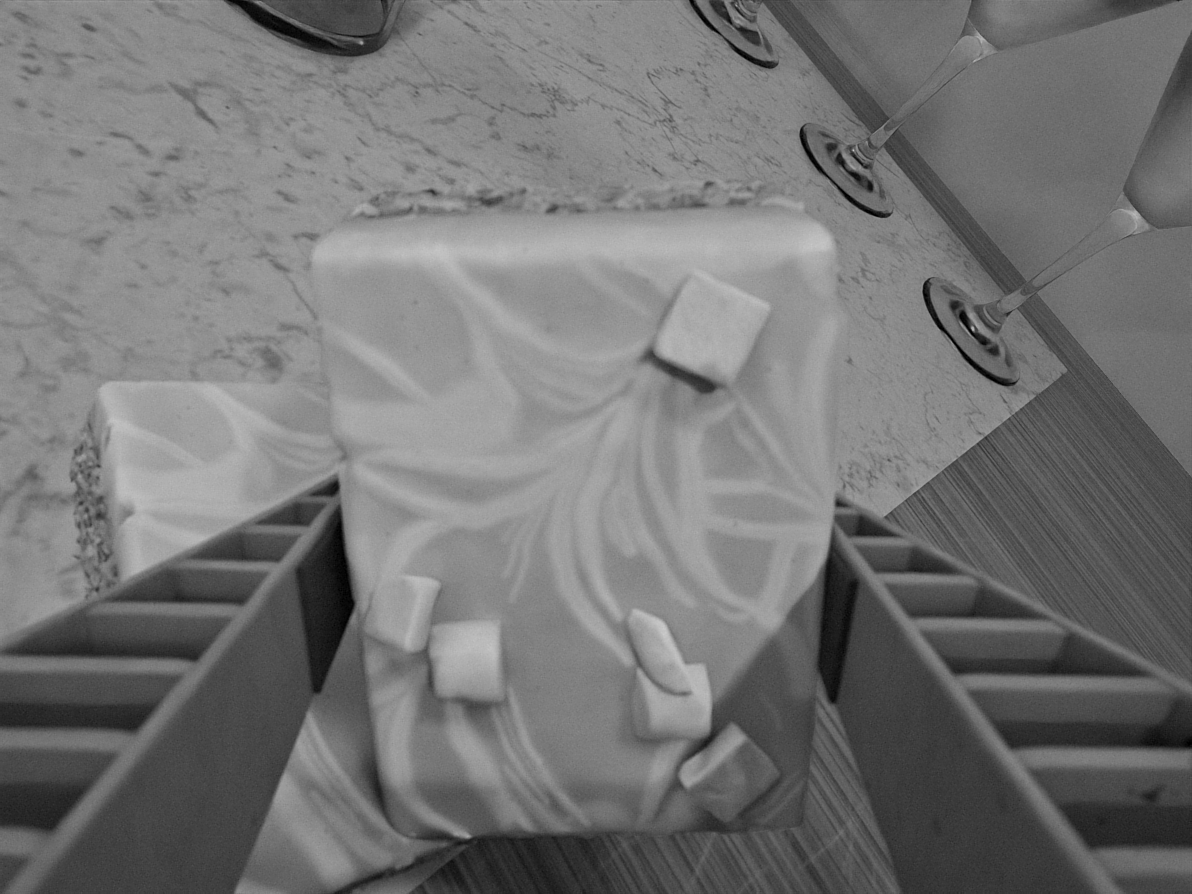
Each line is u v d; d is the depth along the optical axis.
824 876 0.189
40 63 0.190
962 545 0.310
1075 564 0.357
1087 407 0.485
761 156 0.410
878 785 0.081
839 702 0.094
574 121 0.320
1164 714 0.069
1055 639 0.078
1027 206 0.556
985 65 0.552
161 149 0.196
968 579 0.087
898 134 0.586
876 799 0.082
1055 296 0.558
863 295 0.385
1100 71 0.511
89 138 0.186
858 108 0.565
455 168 0.258
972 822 0.062
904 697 0.075
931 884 0.069
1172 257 0.509
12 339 0.151
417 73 0.276
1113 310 0.537
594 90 0.345
